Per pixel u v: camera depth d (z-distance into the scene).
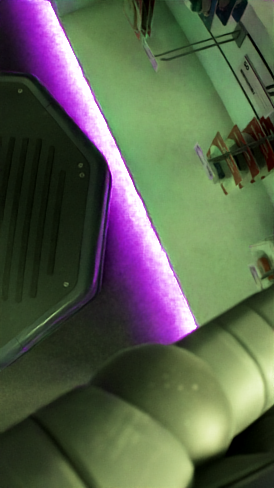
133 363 0.055
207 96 0.803
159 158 0.787
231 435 0.055
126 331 0.881
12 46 0.924
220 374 0.057
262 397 0.059
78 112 0.916
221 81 0.761
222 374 0.057
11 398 0.856
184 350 0.059
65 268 0.639
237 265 0.777
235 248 0.779
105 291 0.886
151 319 0.886
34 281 0.634
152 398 0.050
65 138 0.656
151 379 0.052
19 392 0.858
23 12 0.934
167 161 0.787
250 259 0.779
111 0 0.813
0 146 0.650
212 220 0.782
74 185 0.651
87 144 0.661
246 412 0.057
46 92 0.667
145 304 0.888
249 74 0.326
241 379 0.057
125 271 0.892
